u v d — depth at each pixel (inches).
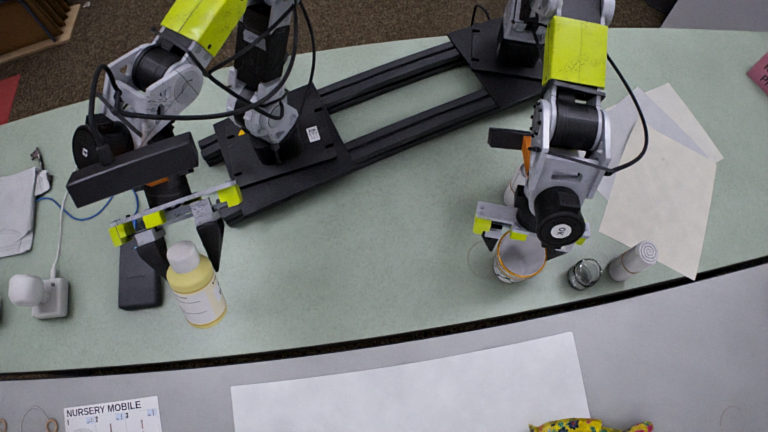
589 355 27.14
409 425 25.86
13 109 70.56
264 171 29.39
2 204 30.99
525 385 26.58
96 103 34.55
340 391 26.64
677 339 27.27
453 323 28.05
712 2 59.16
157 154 14.39
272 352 27.66
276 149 27.00
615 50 35.84
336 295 28.74
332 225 30.38
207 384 26.75
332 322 28.15
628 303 28.24
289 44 72.89
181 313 28.33
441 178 31.49
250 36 21.82
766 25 50.54
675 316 27.82
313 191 31.25
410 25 74.02
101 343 27.55
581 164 18.42
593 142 18.38
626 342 27.34
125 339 27.68
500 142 25.43
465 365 27.10
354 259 29.55
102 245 30.02
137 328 27.95
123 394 26.39
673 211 30.49
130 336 27.75
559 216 18.48
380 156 31.43
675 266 29.03
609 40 36.25
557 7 18.13
